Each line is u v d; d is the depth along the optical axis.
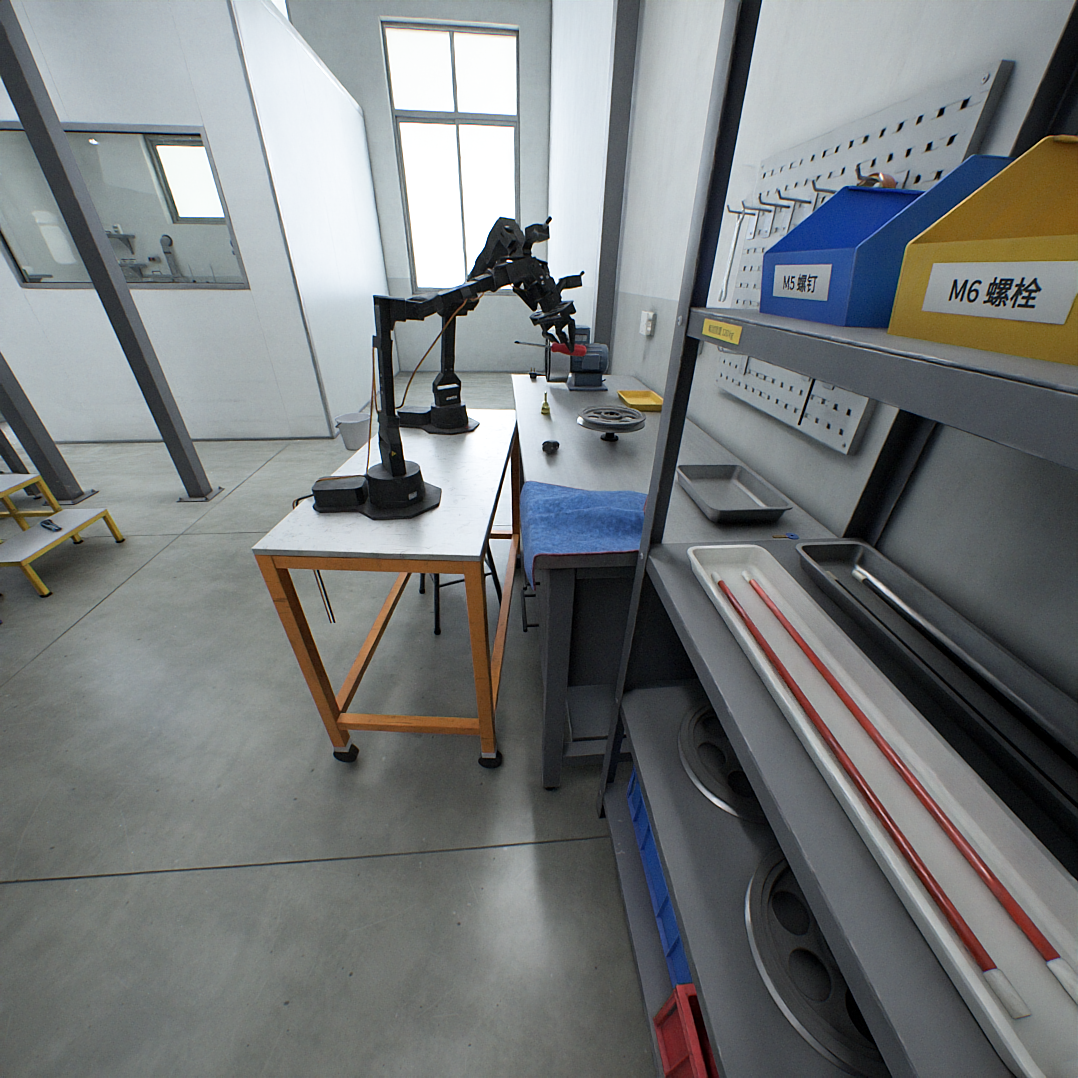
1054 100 0.471
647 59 1.791
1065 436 0.175
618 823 1.074
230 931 0.965
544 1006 0.877
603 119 2.555
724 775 0.774
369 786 1.257
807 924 0.605
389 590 2.033
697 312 0.510
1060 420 0.176
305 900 1.019
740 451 1.207
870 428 0.769
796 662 0.520
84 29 2.402
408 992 0.890
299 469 3.226
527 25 4.574
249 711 1.459
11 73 1.728
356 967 0.921
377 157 5.049
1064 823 0.355
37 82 1.787
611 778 1.152
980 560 0.591
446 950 0.950
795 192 0.907
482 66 4.815
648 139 1.820
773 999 0.538
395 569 0.910
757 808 0.716
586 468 1.109
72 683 1.533
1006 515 0.558
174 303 3.155
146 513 2.611
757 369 1.076
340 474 1.214
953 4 0.590
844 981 0.541
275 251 3.049
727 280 1.118
